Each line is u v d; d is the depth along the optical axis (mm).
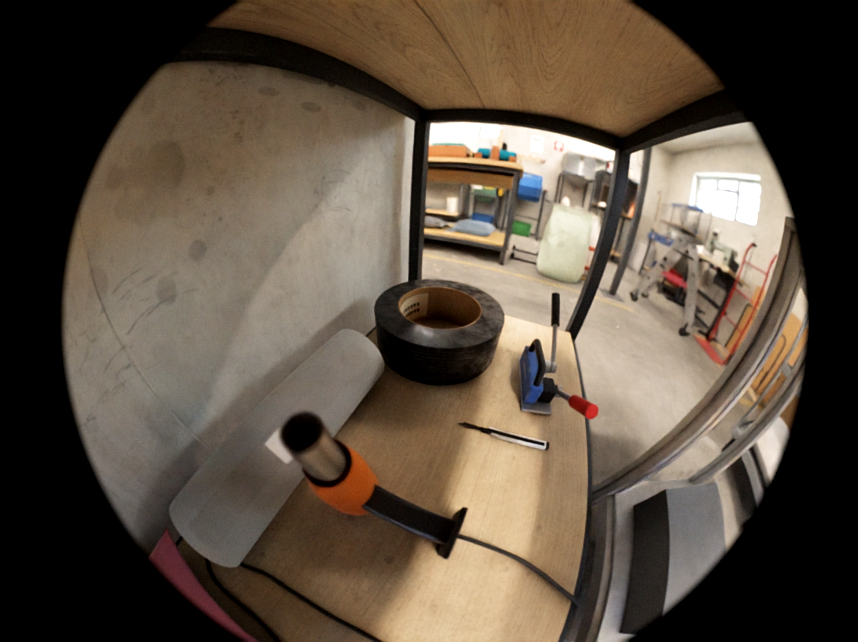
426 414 399
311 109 248
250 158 202
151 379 125
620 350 922
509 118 417
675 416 522
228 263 239
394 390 442
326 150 333
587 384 730
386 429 363
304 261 395
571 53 112
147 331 120
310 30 82
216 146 140
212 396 236
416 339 417
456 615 103
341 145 361
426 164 591
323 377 304
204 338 219
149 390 119
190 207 147
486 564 172
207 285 211
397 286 606
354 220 499
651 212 2460
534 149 2904
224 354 260
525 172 2885
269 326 349
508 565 166
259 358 336
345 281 541
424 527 183
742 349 85
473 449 340
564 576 130
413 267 775
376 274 670
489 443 350
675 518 110
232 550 82
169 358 158
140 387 104
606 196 2685
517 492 269
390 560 174
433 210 3903
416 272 781
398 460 315
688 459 340
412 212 670
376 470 295
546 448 328
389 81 289
